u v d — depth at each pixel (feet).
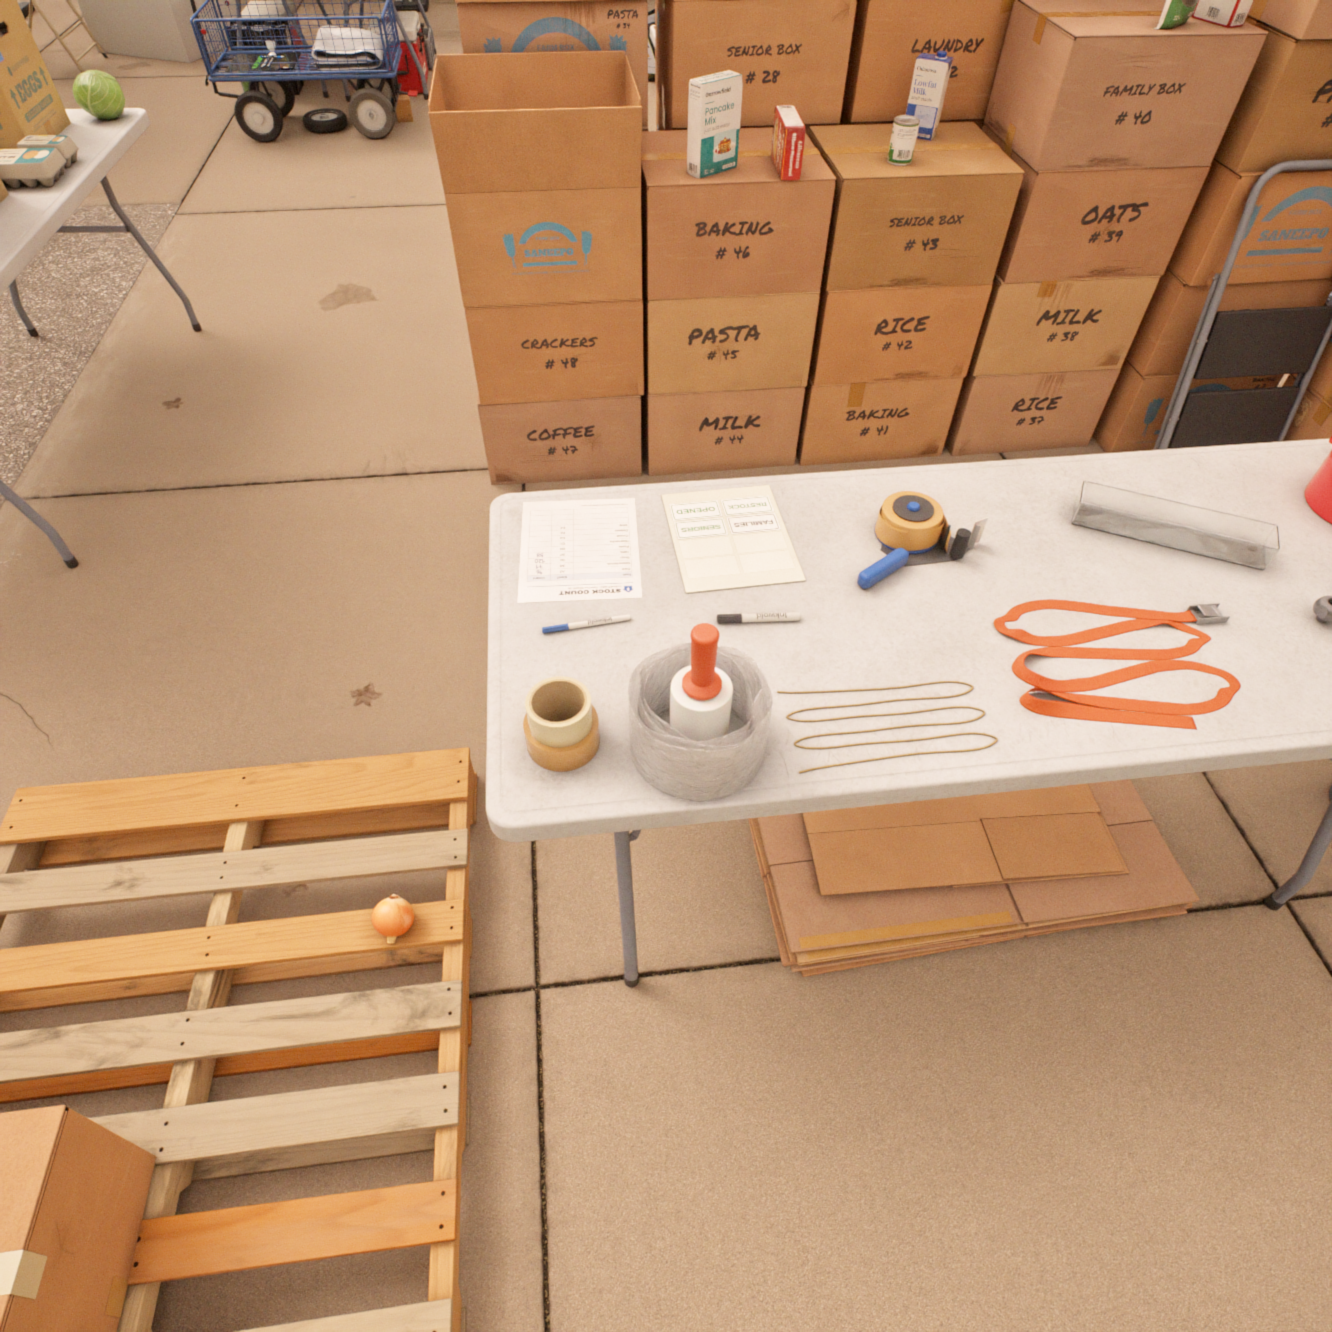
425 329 11.827
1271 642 4.801
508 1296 4.814
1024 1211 5.113
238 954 5.661
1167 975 6.056
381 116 16.281
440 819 6.741
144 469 9.699
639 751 4.263
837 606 4.944
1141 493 5.667
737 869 6.550
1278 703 4.515
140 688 7.631
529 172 7.255
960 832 6.419
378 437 10.158
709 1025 5.792
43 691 7.595
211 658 7.871
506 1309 4.776
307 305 12.228
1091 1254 4.977
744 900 6.385
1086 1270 4.927
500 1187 5.159
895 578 5.103
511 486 9.581
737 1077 5.580
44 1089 5.432
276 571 8.636
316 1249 4.612
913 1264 4.935
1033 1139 5.365
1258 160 7.781
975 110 8.642
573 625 4.777
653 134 8.293
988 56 8.300
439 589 8.497
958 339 8.956
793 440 9.644
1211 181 8.159
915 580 5.094
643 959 6.083
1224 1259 4.970
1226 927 6.295
